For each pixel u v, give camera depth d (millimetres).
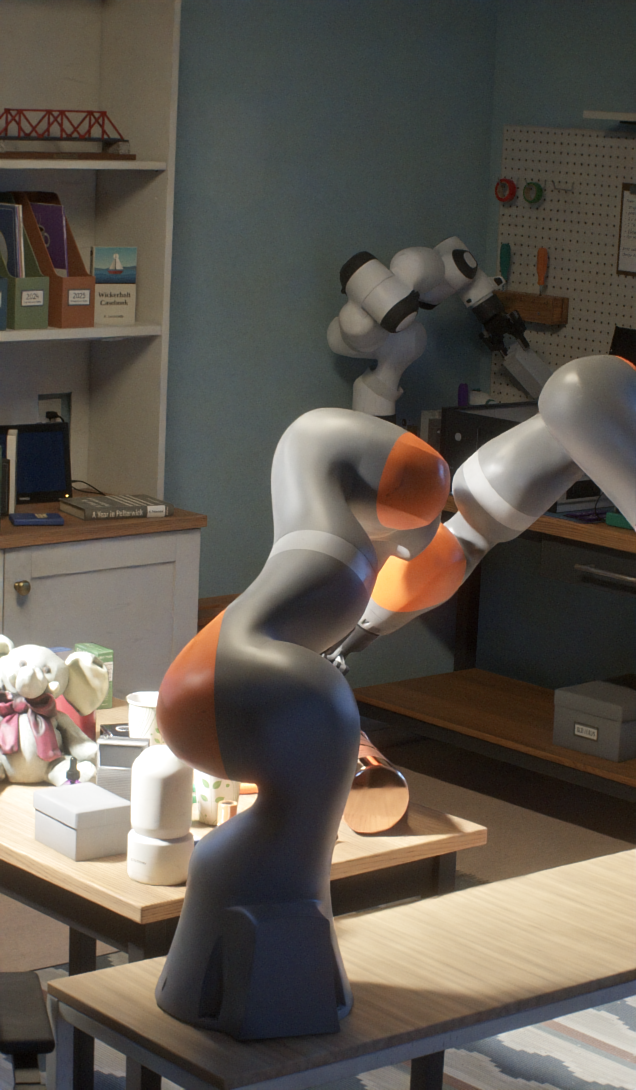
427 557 3694
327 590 2981
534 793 6407
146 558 5572
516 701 6481
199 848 2932
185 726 2868
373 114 6396
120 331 5600
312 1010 2864
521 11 6562
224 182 6109
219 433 6236
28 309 5454
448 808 6240
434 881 3500
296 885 2883
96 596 5506
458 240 6351
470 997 3021
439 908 3353
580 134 6414
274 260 6259
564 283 6509
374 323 6004
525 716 6327
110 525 5472
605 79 6360
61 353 5839
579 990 3085
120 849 3301
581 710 5981
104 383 5863
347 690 2887
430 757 6715
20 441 5677
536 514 3642
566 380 3494
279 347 6320
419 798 6318
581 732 5991
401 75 6438
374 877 3419
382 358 6241
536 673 6755
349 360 6487
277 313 6296
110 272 5613
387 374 6246
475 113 6639
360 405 6275
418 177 6540
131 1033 2873
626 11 6282
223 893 2883
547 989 3059
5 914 5291
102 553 5487
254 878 2870
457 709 6370
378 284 5916
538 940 3239
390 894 3446
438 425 6456
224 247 6144
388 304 5908
